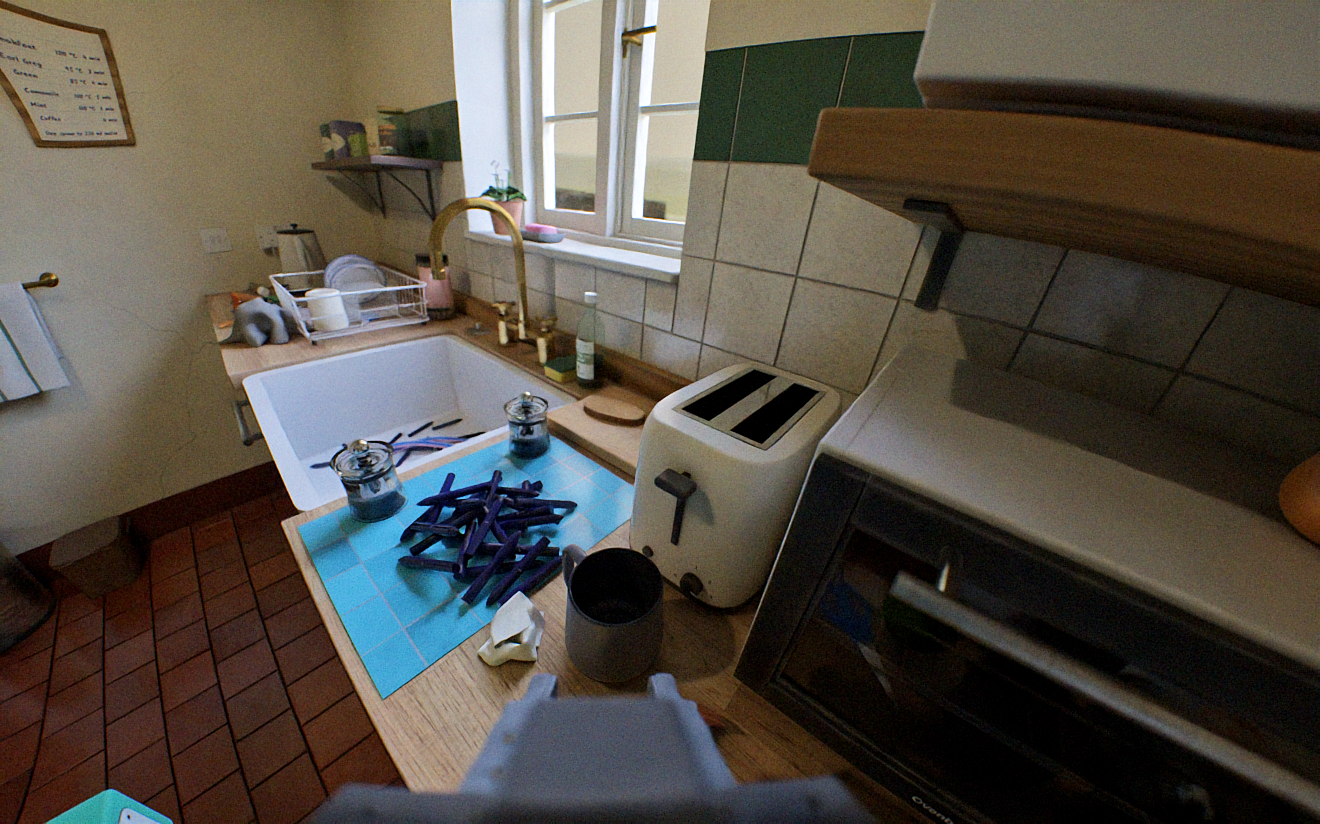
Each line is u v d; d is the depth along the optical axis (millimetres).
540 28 954
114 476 1159
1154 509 186
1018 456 223
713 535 348
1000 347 457
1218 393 342
